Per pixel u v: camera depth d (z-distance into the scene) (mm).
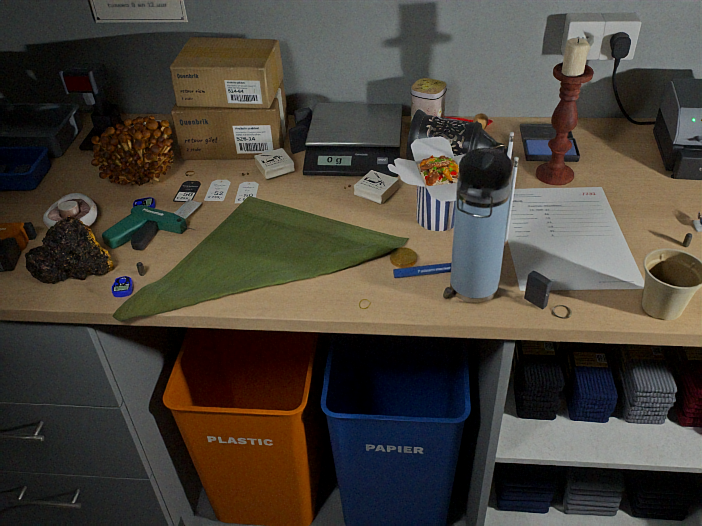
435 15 1469
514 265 1208
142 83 1634
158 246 1286
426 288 1173
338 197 1385
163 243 1293
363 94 1603
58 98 1680
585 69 1280
